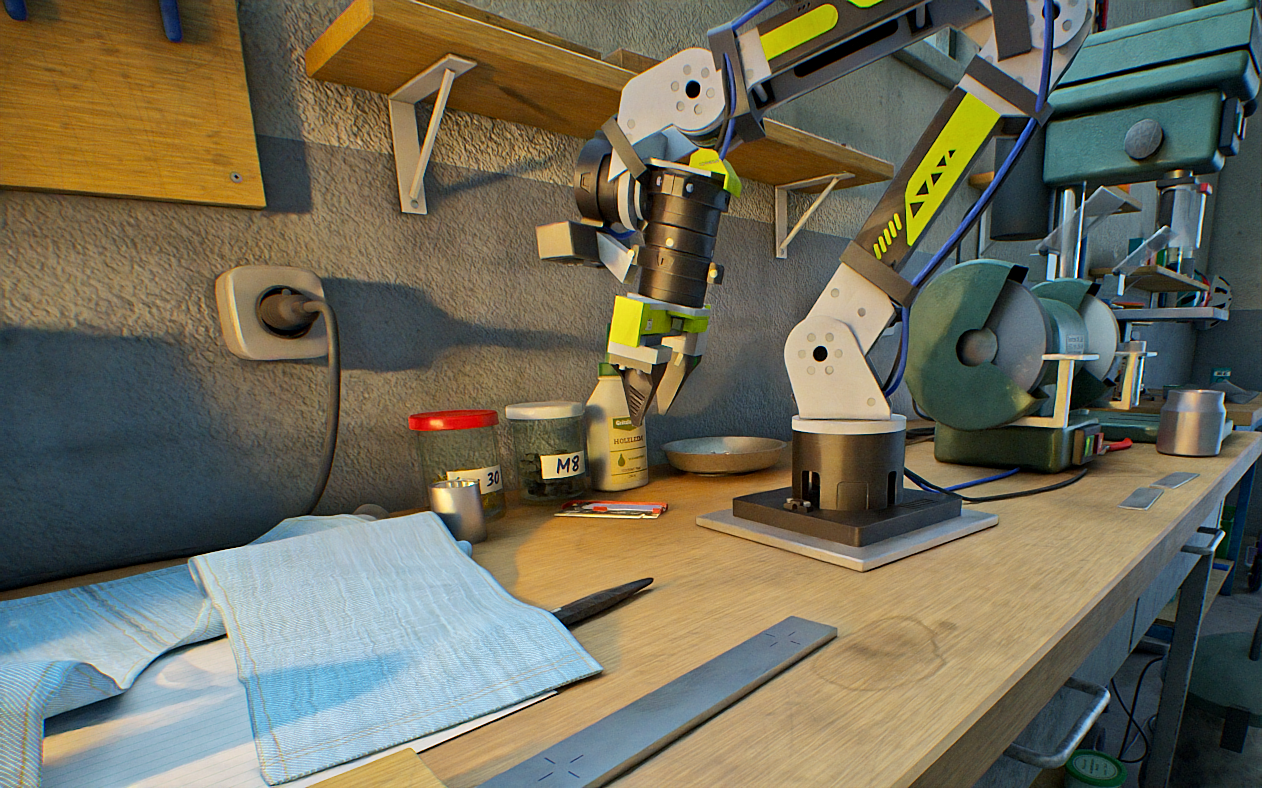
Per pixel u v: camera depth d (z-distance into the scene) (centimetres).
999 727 30.8
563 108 65.4
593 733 26.4
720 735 27.1
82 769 24.5
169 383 52.6
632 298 49.8
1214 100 90.8
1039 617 38.1
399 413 66.5
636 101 49.6
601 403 71.2
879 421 52.5
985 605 40.0
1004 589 42.5
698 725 27.8
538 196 73.0
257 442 57.9
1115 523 57.5
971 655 33.6
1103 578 44.1
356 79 56.1
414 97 59.8
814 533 51.8
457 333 69.3
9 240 44.2
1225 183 346.7
